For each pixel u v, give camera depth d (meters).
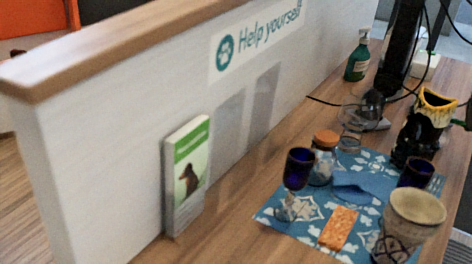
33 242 2.022
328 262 0.659
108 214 0.586
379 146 0.889
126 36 0.443
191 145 0.620
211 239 0.721
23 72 0.391
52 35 2.722
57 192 0.480
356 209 0.742
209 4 0.523
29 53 0.431
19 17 2.556
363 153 0.870
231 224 0.745
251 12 0.641
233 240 0.715
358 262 0.650
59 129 0.435
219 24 0.583
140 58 0.483
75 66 0.396
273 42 0.760
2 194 2.335
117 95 0.483
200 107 0.653
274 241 0.704
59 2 2.541
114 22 0.487
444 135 0.843
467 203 1.947
